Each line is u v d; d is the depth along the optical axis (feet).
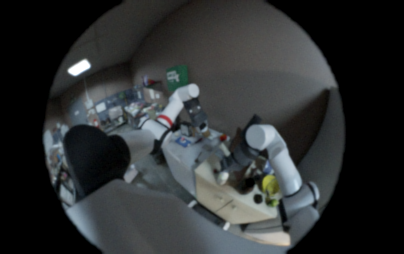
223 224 2.083
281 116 1.725
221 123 3.403
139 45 4.699
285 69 1.058
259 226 1.349
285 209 0.279
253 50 1.374
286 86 1.276
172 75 3.357
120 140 0.487
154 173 4.895
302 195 0.221
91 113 6.912
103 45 1.771
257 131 0.656
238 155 0.926
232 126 3.111
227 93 2.664
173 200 0.202
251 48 1.372
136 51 5.541
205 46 2.172
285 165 0.477
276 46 0.837
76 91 3.586
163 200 0.183
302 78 0.779
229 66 2.132
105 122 9.185
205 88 3.146
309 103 0.885
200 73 2.940
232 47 1.694
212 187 1.653
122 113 9.942
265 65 1.414
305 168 1.027
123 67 8.040
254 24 0.737
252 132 0.703
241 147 0.898
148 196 0.169
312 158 0.847
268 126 0.712
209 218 2.414
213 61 2.359
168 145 2.889
